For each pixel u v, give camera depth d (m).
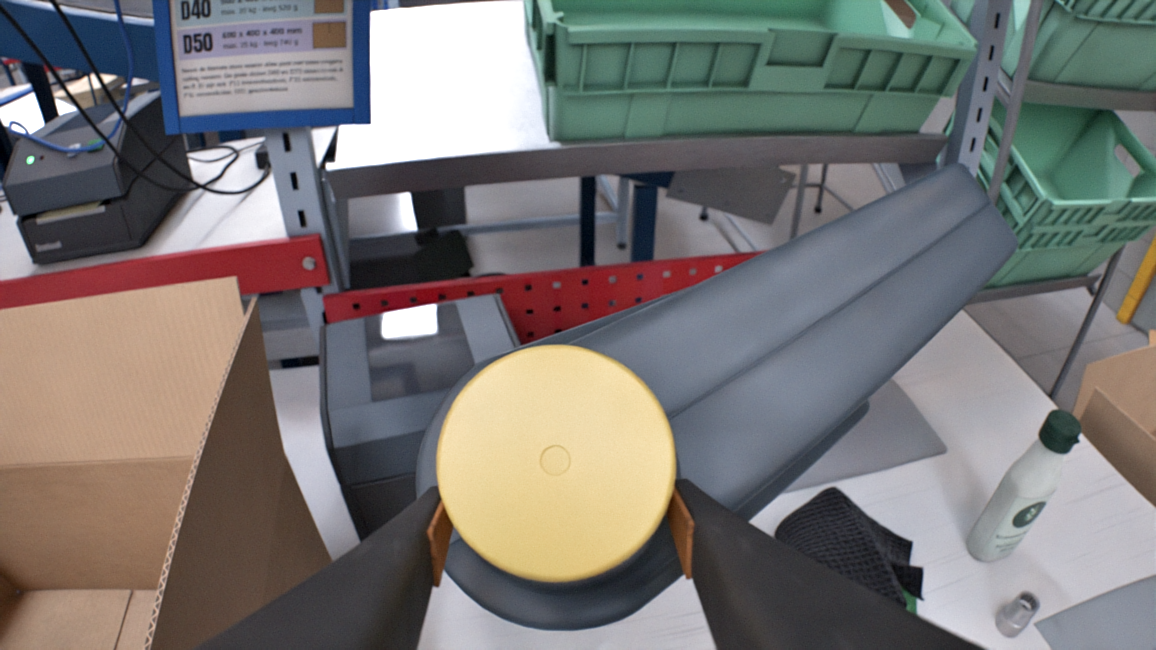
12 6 0.943
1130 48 1.099
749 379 0.169
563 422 0.119
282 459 0.465
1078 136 1.543
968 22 1.322
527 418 0.119
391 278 1.316
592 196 2.153
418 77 0.924
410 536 0.112
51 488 0.459
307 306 0.829
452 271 1.335
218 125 0.653
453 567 0.170
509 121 0.880
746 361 0.170
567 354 0.123
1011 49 1.197
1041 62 1.126
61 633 0.495
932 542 0.611
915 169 0.978
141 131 0.763
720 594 0.096
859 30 0.990
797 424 0.164
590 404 0.120
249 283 0.778
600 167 0.837
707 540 0.109
